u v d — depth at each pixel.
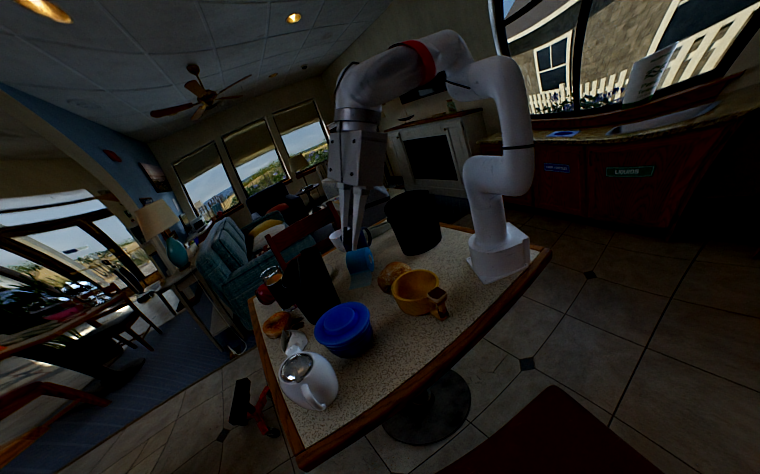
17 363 3.477
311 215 1.303
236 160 4.806
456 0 1.998
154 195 3.125
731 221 1.325
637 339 0.919
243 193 4.999
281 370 0.407
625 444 0.406
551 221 2.034
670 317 0.953
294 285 0.598
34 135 2.757
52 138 2.123
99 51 1.868
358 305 0.566
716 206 1.417
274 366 0.581
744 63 1.218
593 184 1.512
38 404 2.185
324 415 0.424
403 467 0.849
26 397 1.540
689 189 1.146
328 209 1.328
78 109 2.432
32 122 2.077
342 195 0.467
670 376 0.794
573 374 0.915
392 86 0.329
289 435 0.394
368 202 1.953
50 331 1.664
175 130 3.803
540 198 2.024
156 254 3.333
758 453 0.662
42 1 1.630
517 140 0.397
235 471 0.992
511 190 0.451
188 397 1.533
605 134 1.377
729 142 1.083
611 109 1.608
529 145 0.402
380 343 0.554
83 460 1.394
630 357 0.872
